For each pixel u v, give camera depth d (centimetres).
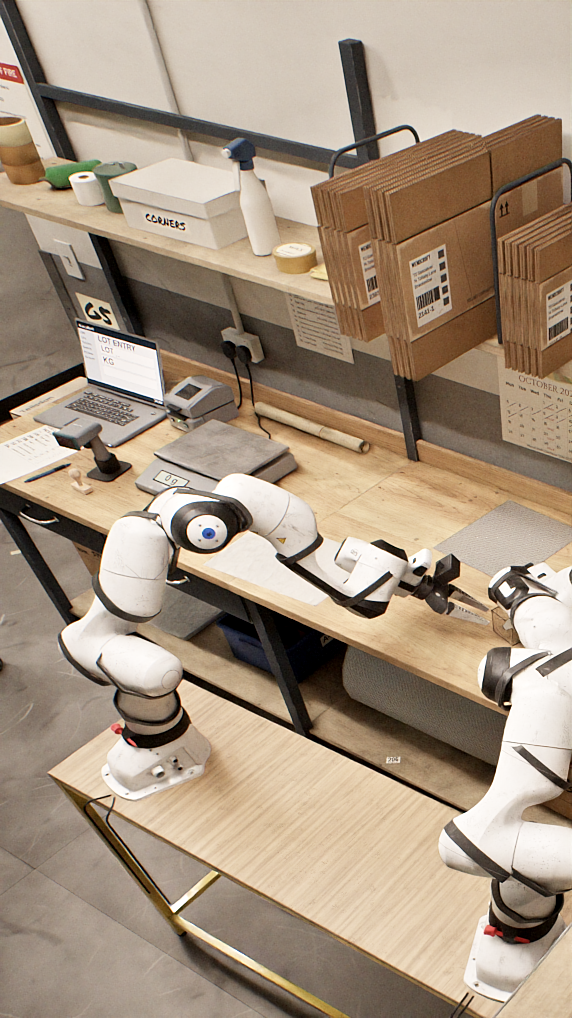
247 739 214.6
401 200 160.7
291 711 294.6
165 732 197.9
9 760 319.7
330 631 234.6
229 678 318.2
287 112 221.7
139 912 281.4
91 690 341.2
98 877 289.3
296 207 240.9
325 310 261.6
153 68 233.1
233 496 177.9
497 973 170.3
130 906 282.7
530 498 268.2
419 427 274.6
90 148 264.7
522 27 179.9
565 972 62.4
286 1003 262.5
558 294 177.5
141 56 232.3
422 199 164.4
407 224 164.4
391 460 282.3
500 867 151.0
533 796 150.9
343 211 175.6
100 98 243.9
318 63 208.2
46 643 357.2
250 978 267.5
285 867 192.1
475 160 170.0
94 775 207.7
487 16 181.9
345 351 269.1
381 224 163.7
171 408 284.4
